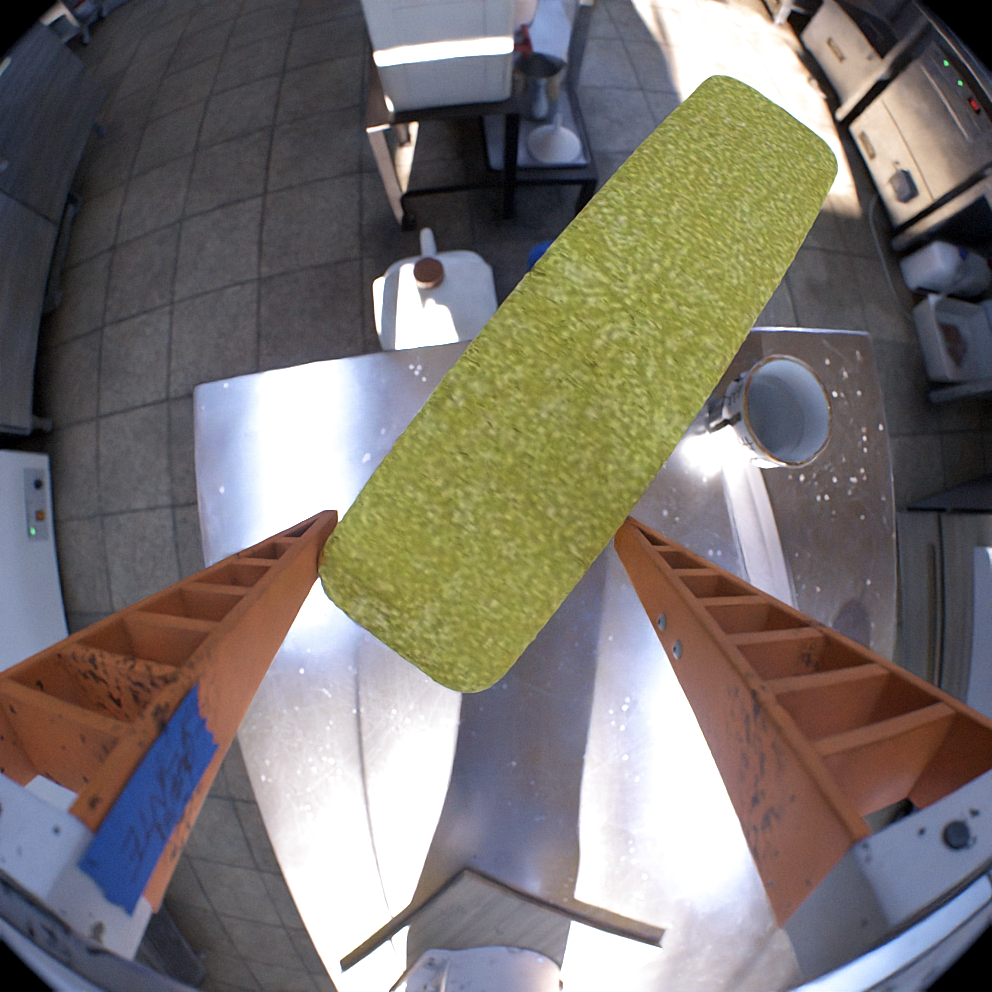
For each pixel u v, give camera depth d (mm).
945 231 1126
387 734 416
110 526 1282
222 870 1278
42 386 1285
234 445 418
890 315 1272
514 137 903
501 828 416
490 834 416
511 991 340
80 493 1283
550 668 416
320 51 1284
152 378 1283
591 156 1077
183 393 1282
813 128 1274
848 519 415
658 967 414
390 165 960
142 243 1285
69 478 1284
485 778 416
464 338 972
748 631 88
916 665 1160
